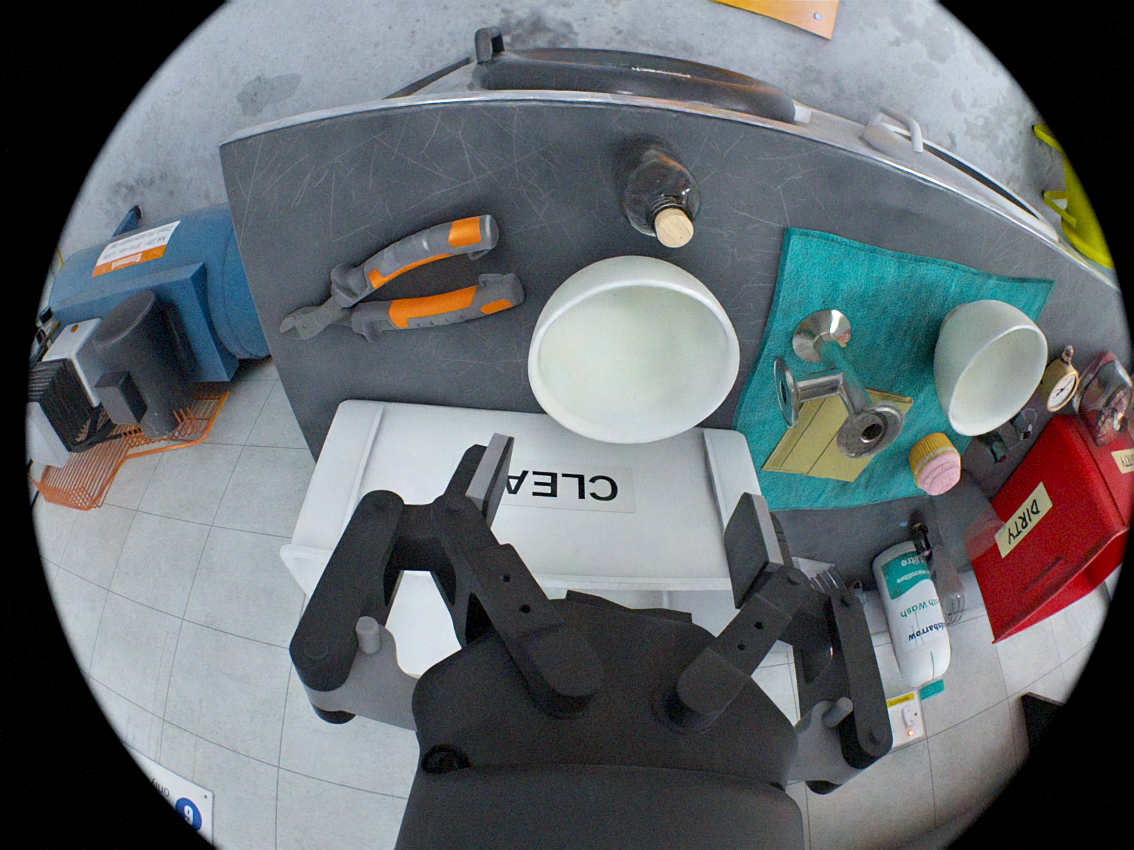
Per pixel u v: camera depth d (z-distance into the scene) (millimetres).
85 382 653
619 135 254
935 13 637
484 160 263
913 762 527
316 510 317
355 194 270
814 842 460
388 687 88
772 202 282
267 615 653
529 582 108
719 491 374
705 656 96
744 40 831
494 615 100
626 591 597
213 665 570
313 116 231
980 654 647
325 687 81
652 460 392
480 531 125
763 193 278
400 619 528
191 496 779
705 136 253
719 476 390
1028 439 464
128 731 423
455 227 270
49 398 531
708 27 815
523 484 360
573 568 321
